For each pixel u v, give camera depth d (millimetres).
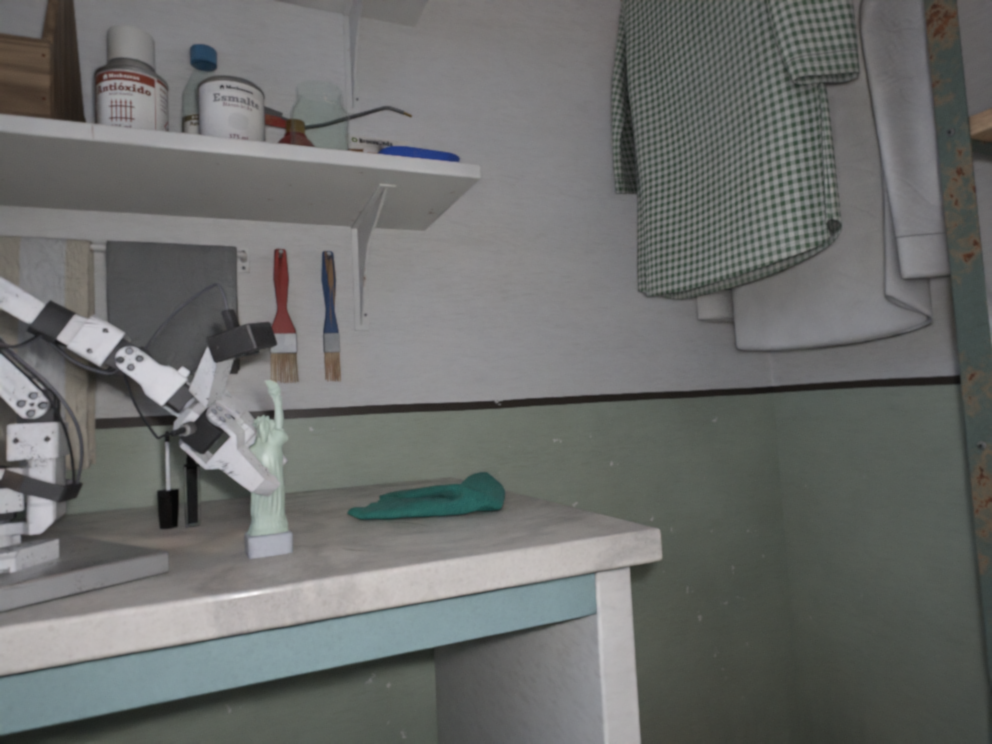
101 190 897
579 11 1363
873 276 1049
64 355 534
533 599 598
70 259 913
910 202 936
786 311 1169
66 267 910
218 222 1052
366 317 1132
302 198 974
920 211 936
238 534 697
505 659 836
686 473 1379
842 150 1071
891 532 1236
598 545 583
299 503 919
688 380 1401
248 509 885
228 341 551
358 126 1157
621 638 631
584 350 1303
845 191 1071
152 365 549
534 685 758
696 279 1058
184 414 558
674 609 1340
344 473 1099
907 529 1207
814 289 1120
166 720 969
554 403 1267
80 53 994
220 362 568
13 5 965
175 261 968
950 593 1137
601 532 606
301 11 1133
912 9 961
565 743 690
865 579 1288
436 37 1230
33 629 416
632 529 612
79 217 976
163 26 1044
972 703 1107
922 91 952
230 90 830
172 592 472
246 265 1061
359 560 543
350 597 494
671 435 1371
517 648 800
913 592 1198
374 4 1138
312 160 835
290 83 1116
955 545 1128
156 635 442
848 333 1082
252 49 1096
